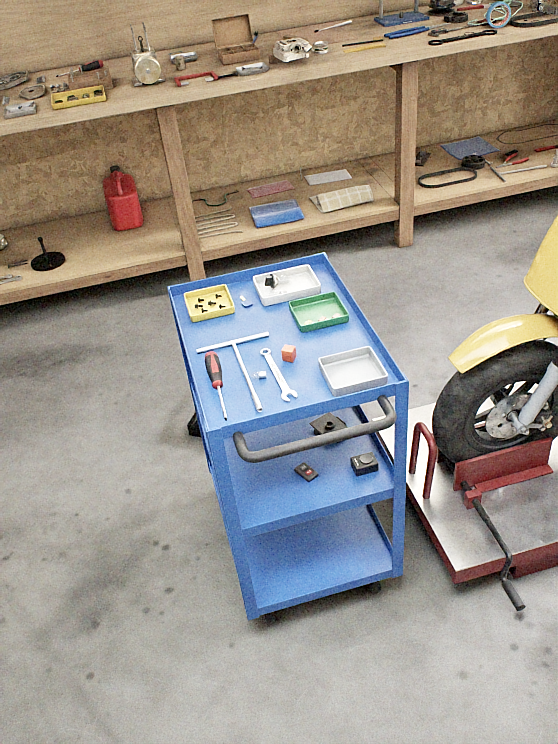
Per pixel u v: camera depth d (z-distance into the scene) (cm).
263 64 280.1
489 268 317.4
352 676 178.2
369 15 327.2
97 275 306.2
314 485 168.7
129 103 263.0
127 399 270.1
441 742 164.1
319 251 342.9
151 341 298.0
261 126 345.9
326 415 184.3
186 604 198.6
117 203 321.3
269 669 181.6
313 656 183.3
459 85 359.9
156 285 332.4
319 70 274.0
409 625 187.5
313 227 319.8
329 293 171.0
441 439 189.0
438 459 206.6
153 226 331.4
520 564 191.5
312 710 172.6
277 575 187.4
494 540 185.5
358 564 187.7
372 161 365.3
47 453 251.1
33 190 335.8
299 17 320.1
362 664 180.4
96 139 329.2
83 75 280.5
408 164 312.6
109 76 276.2
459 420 183.9
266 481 171.1
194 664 184.6
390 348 279.4
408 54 279.3
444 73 353.9
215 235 318.8
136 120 328.7
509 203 362.7
